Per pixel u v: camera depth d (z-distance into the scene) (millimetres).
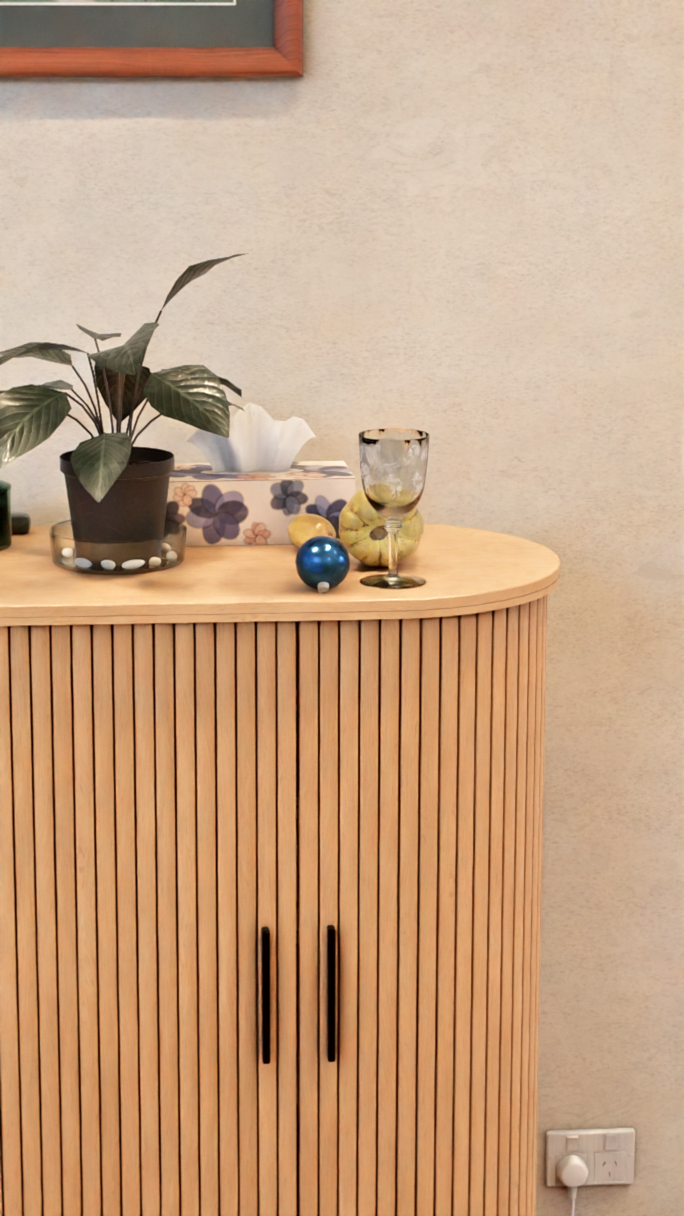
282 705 3074
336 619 3043
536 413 3491
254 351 3444
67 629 3035
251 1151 3186
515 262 3447
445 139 3406
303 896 3124
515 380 3479
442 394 3475
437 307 3451
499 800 3168
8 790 3069
